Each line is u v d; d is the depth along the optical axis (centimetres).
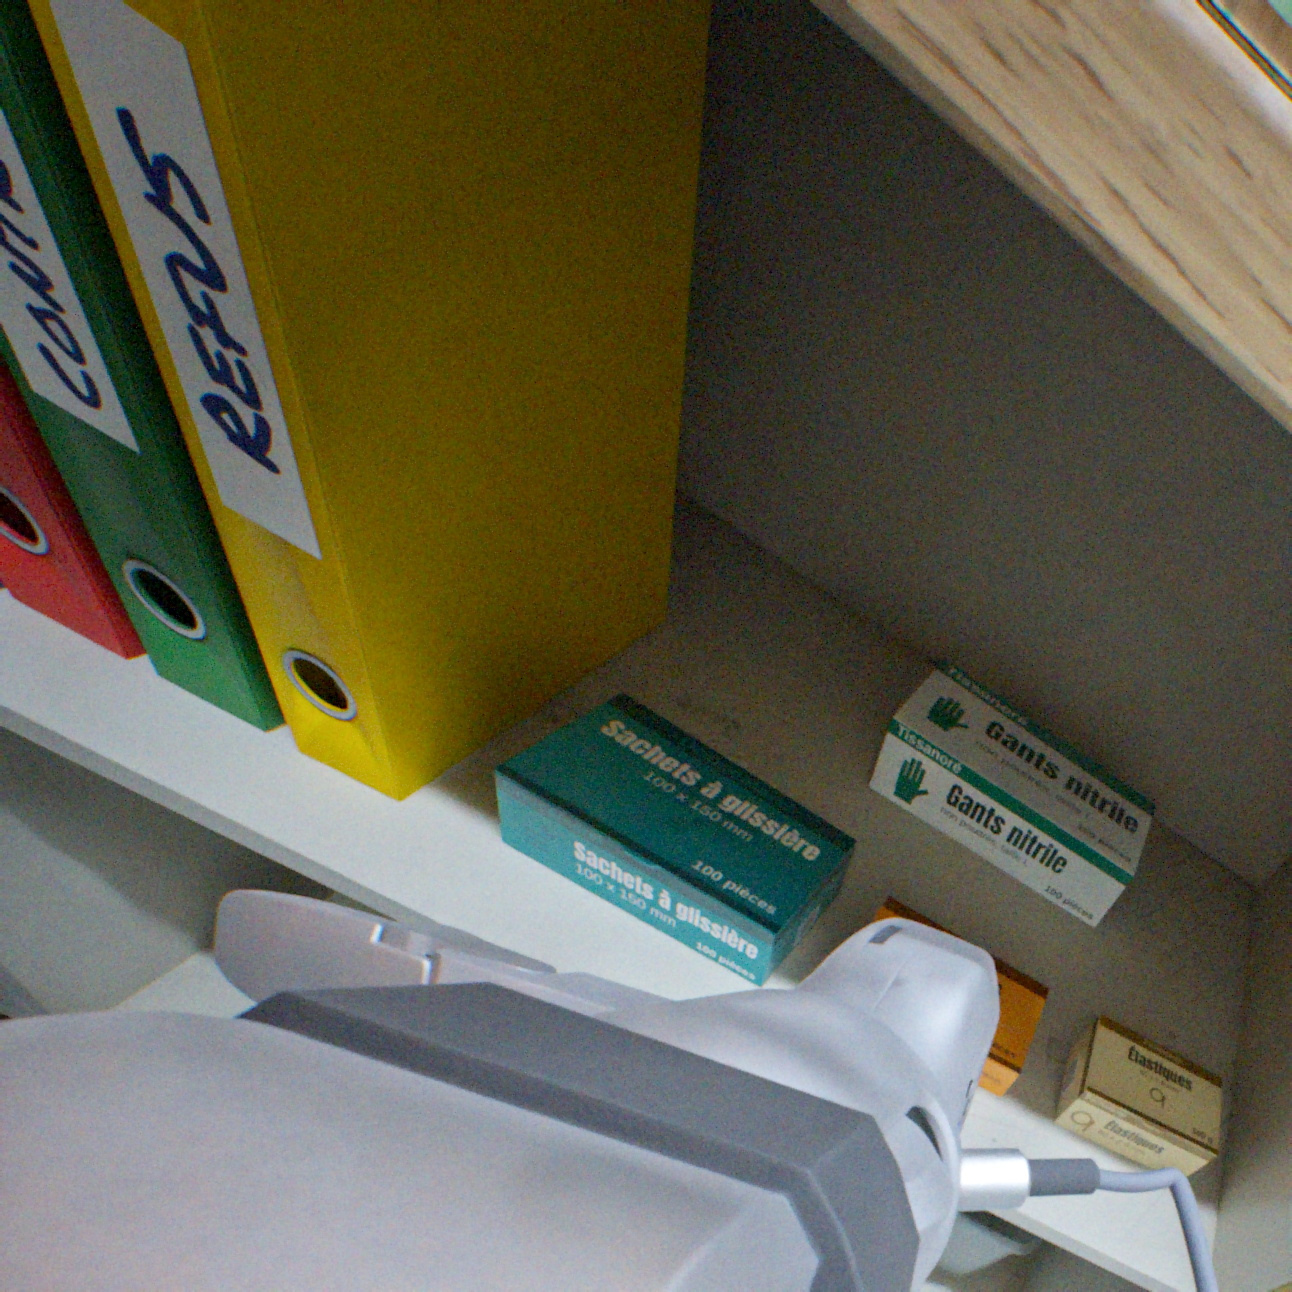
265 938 13.2
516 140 29.9
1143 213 13.1
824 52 46.7
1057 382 55.8
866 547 66.9
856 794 59.1
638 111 34.4
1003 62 12.2
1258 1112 58.5
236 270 24.5
